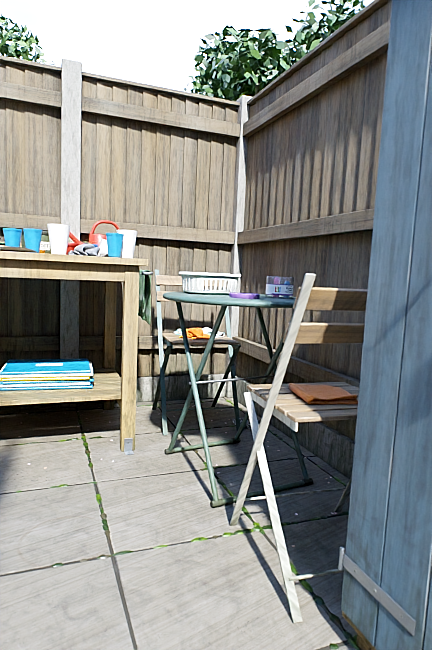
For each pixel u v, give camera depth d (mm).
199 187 2713
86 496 1574
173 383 2790
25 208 2387
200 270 2784
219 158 2739
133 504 1534
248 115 2711
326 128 1976
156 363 2756
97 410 2536
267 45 8070
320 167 2029
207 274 1710
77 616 1031
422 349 769
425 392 763
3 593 1093
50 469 1771
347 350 1842
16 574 1163
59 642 957
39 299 2475
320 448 1991
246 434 2260
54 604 1065
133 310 1913
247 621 1039
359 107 1779
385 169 853
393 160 833
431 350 752
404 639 807
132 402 1961
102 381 2221
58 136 2410
